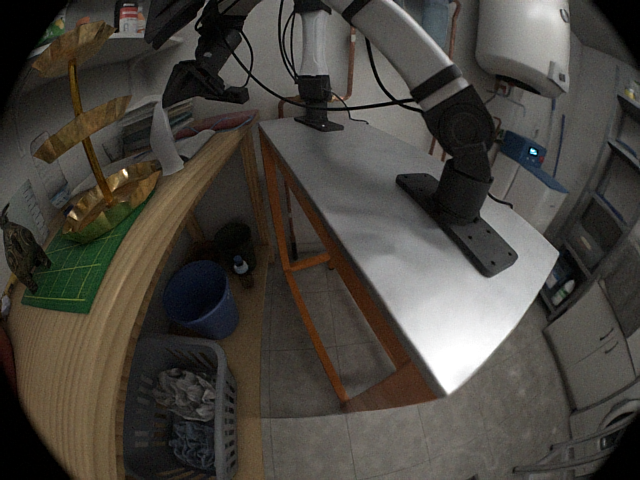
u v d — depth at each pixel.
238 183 1.004
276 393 0.761
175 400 0.443
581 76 0.433
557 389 0.555
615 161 0.422
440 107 0.159
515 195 0.886
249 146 0.791
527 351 0.812
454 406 0.684
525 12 0.192
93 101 0.284
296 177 0.307
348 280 0.224
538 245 0.213
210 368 0.625
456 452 0.506
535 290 0.158
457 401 0.700
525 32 0.256
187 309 0.745
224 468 0.262
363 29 0.151
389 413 0.701
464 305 0.154
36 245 0.090
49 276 0.108
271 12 0.480
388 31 0.140
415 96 0.166
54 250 0.142
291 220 1.129
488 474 0.354
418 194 0.263
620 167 0.386
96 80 0.254
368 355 0.913
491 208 0.272
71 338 0.078
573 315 0.628
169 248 0.332
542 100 0.709
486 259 0.179
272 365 0.857
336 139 0.452
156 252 0.202
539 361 0.740
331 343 0.957
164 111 0.243
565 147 0.892
